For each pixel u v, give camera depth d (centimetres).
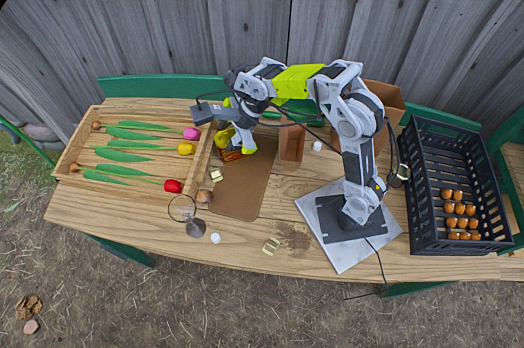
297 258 61.3
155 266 135.8
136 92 85.9
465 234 59.4
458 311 122.2
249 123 58.6
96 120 80.6
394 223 64.5
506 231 52.1
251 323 123.2
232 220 65.7
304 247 62.6
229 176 71.5
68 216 63.7
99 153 72.4
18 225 140.3
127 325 117.2
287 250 62.2
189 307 125.8
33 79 78.3
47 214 63.4
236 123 60.6
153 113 83.8
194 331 119.4
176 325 120.2
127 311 121.2
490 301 123.6
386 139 67.9
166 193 61.2
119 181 69.0
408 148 71.2
